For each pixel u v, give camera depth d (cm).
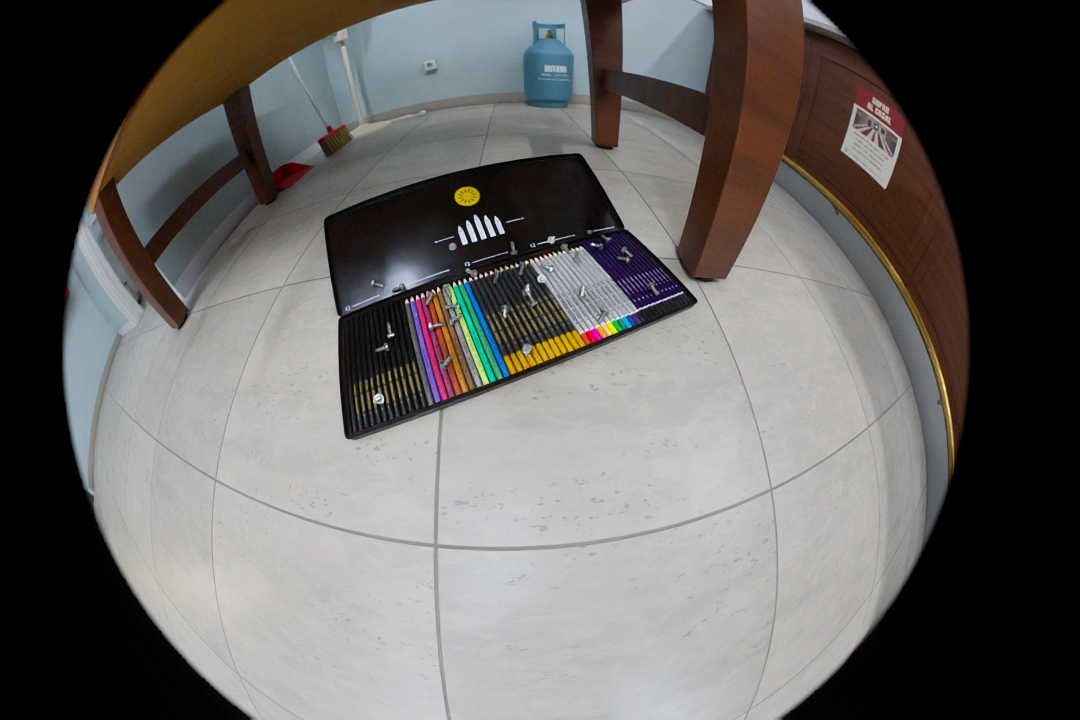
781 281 40.9
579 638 16.0
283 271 46.0
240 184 66.3
